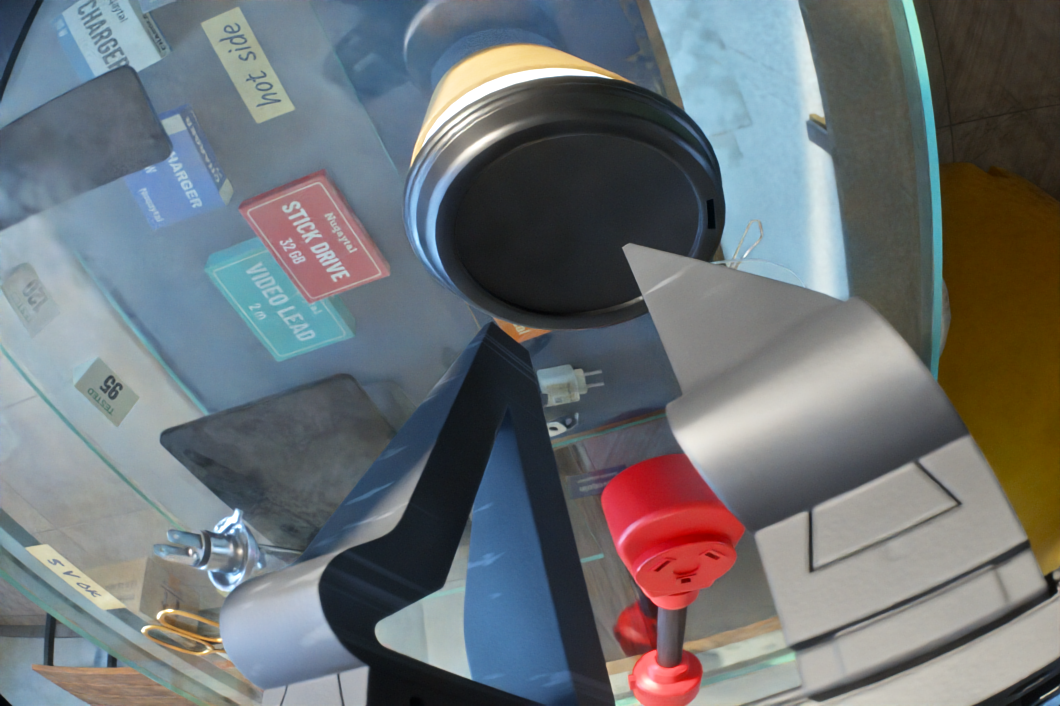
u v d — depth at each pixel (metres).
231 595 0.085
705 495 0.341
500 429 0.124
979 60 1.203
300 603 0.076
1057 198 1.450
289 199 0.422
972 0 1.108
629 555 0.354
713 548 0.351
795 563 0.054
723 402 0.060
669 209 0.153
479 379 0.123
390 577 0.084
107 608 0.404
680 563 0.355
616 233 0.156
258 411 0.528
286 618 0.076
